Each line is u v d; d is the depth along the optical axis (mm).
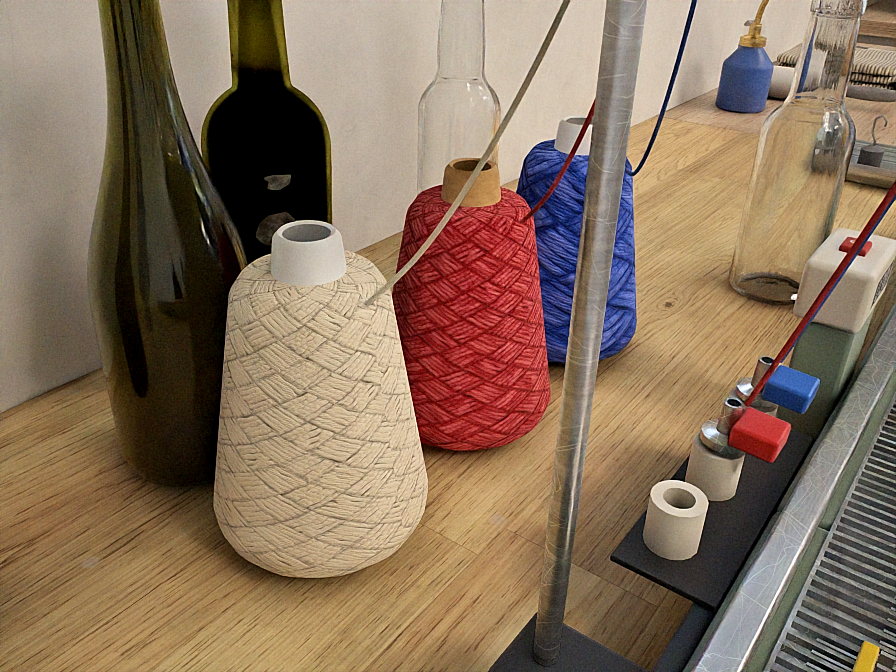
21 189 497
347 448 370
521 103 937
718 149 1107
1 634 375
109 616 386
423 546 432
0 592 397
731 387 577
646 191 946
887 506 382
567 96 1020
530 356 479
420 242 451
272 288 357
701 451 387
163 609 390
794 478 410
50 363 550
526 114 953
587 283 230
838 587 336
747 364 606
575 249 546
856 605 332
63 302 544
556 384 575
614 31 198
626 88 204
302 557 385
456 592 404
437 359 465
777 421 377
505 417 480
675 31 1231
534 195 548
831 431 420
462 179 445
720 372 595
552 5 925
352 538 386
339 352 354
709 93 1410
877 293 447
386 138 761
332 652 371
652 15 1148
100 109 522
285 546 384
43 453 493
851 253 322
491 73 868
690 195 937
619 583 412
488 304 452
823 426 474
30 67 479
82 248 543
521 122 950
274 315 348
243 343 359
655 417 542
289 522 379
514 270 453
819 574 345
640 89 1193
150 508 452
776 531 353
